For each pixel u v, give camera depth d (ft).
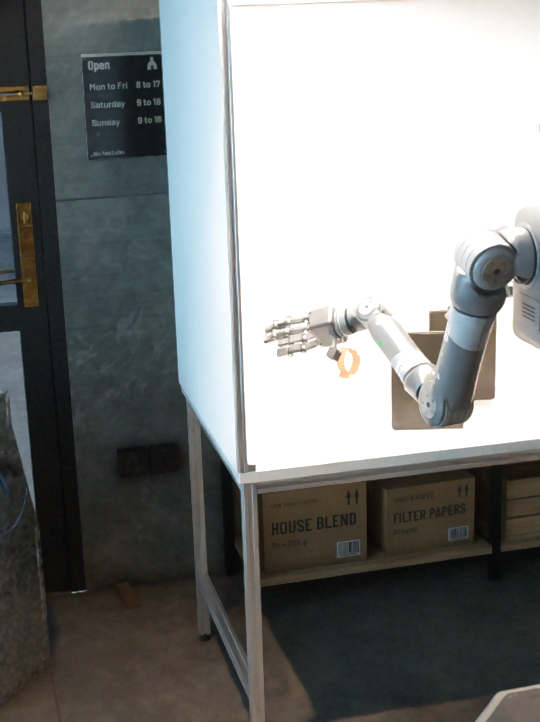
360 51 11.007
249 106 10.904
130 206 12.208
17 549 11.017
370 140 11.238
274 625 12.265
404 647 11.760
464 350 8.014
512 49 11.327
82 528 12.941
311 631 12.123
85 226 12.148
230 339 8.883
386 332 8.846
